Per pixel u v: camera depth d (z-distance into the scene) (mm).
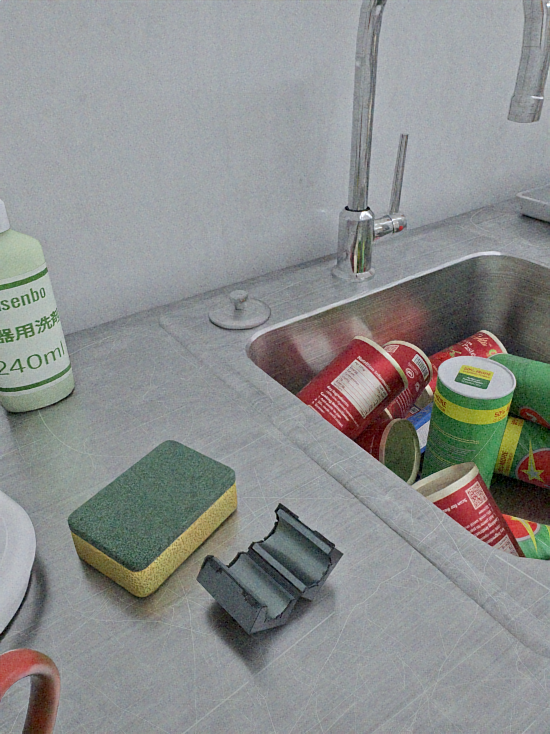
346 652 317
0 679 221
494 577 352
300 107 661
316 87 662
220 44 577
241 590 315
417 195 837
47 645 324
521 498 638
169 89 567
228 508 394
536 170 978
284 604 328
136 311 655
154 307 666
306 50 634
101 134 549
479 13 753
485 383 514
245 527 392
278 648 320
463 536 378
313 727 285
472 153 866
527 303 773
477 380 518
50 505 412
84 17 499
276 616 322
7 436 477
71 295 602
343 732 283
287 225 725
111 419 493
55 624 334
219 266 693
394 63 710
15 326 460
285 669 310
